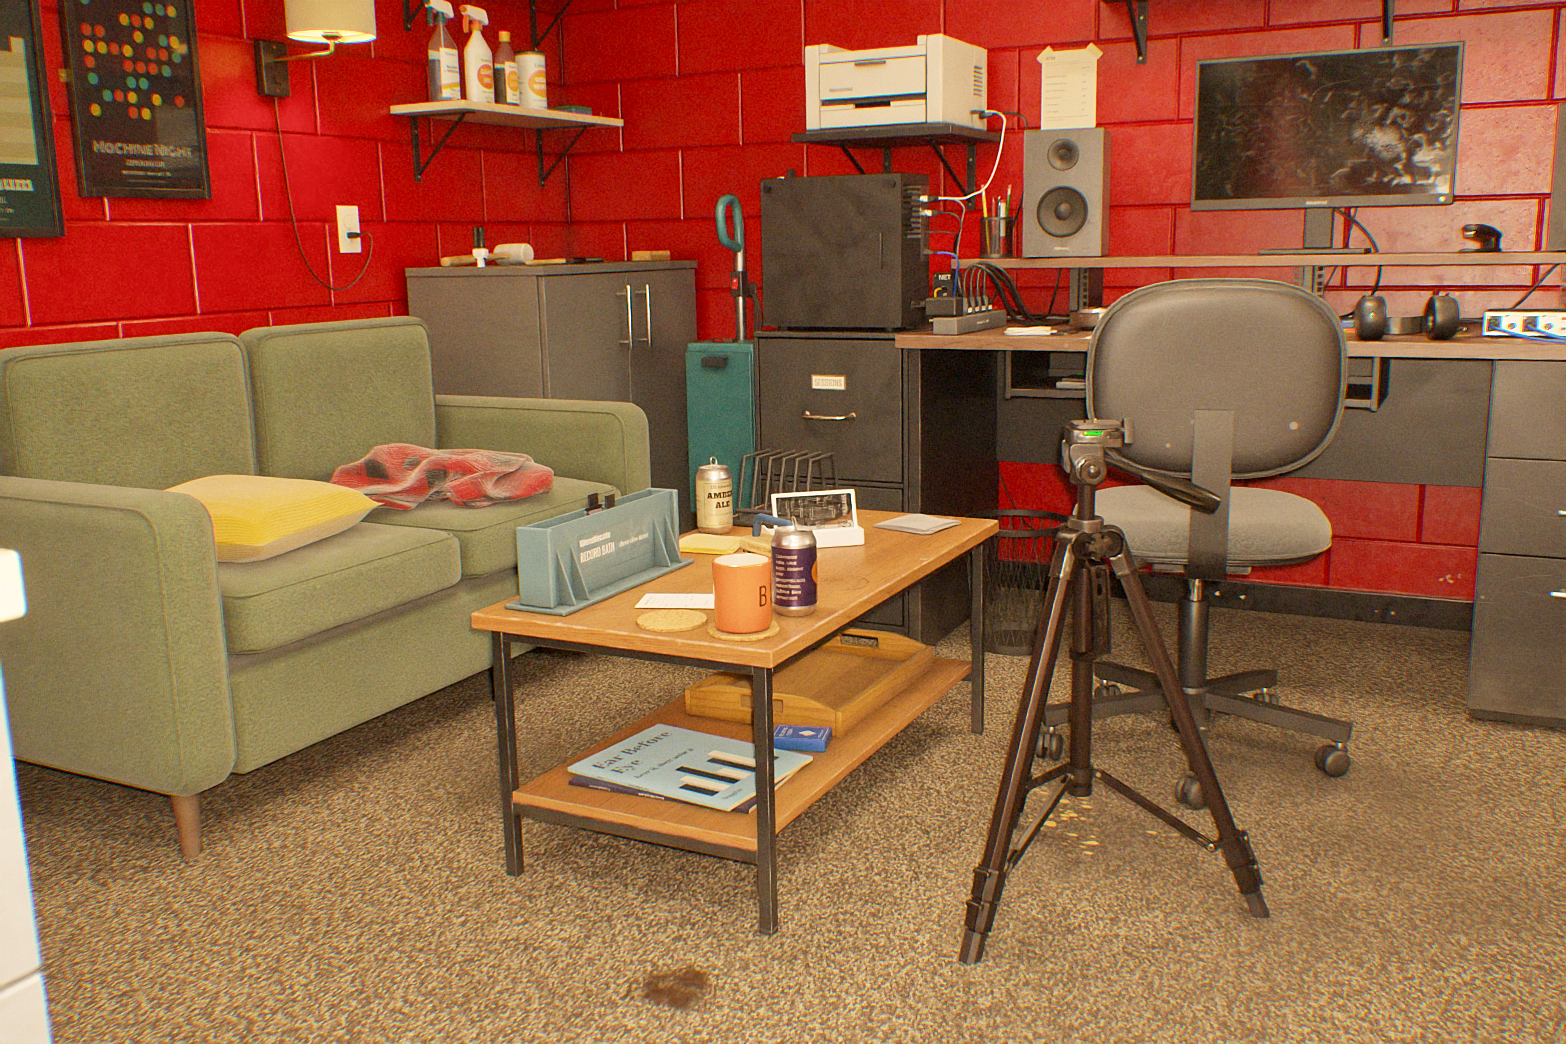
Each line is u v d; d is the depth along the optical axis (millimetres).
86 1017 1748
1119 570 1898
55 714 2212
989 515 3348
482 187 3889
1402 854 2133
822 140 3410
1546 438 2531
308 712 2349
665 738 2262
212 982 1827
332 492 2506
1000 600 3379
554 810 2059
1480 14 3072
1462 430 3076
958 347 2980
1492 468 2581
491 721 2820
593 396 3642
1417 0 3123
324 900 2054
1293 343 2155
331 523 2472
